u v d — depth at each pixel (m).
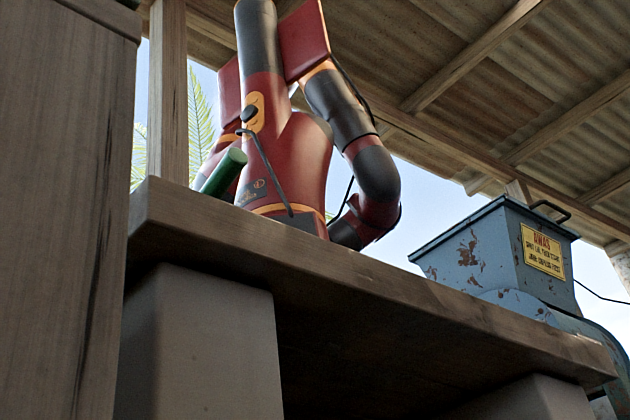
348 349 0.904
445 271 1.845
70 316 0.273
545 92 3.363
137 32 0.408
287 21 1.162
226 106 1.174
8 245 0.273
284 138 0.953
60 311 0.272
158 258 0.654
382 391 1.056
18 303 0.262
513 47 3.036
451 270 1.831
